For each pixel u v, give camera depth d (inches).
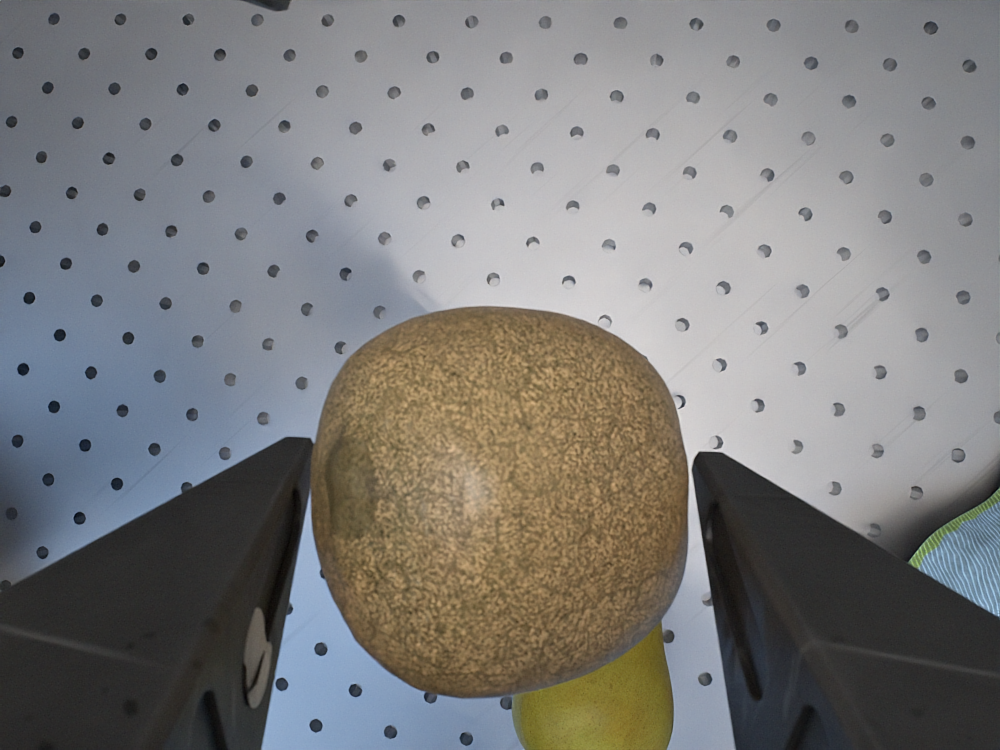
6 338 15.86
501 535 3.21
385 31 15.53
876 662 2.70
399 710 14.87
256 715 3.26
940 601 3.07
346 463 3.43
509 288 15.08
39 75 16.08
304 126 15.57
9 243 15.95
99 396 15.64
